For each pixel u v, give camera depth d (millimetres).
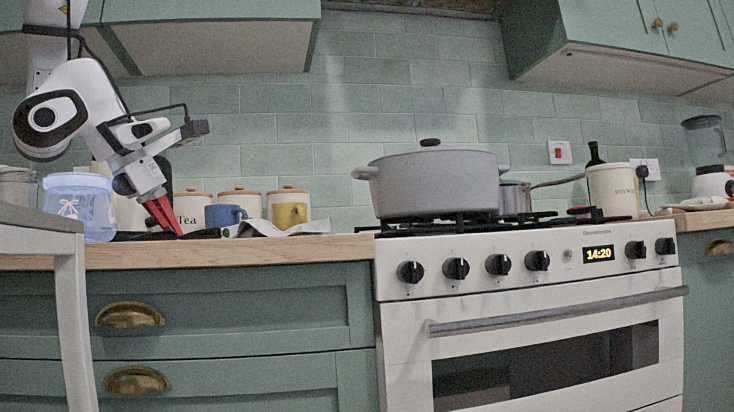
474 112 1372
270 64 1202
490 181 764
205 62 1146
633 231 747
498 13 1379
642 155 1496
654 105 1547
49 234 345
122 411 560
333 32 1317
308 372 617
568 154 1412
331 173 1253
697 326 772
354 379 628
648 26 1183
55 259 403
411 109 1330
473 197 740
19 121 531
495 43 1429
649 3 1203
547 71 1338
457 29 1406
